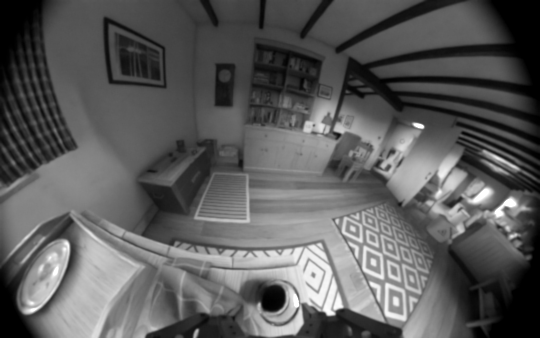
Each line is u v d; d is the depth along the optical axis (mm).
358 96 2614
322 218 1093
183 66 851
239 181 1503
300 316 85
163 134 887
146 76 461
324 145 1548
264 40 806
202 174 1264
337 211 1194
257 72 1101
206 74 1151
